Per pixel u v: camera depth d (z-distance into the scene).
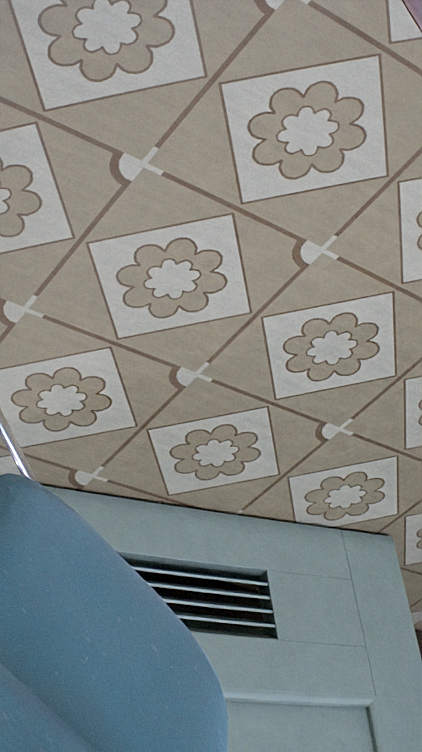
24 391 1.699
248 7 1.220
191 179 1.410
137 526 1.895
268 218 1.472
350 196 1.452
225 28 1.240
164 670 0.077
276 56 1.275
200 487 1.936
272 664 1.808
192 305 1.587
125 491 1.925
